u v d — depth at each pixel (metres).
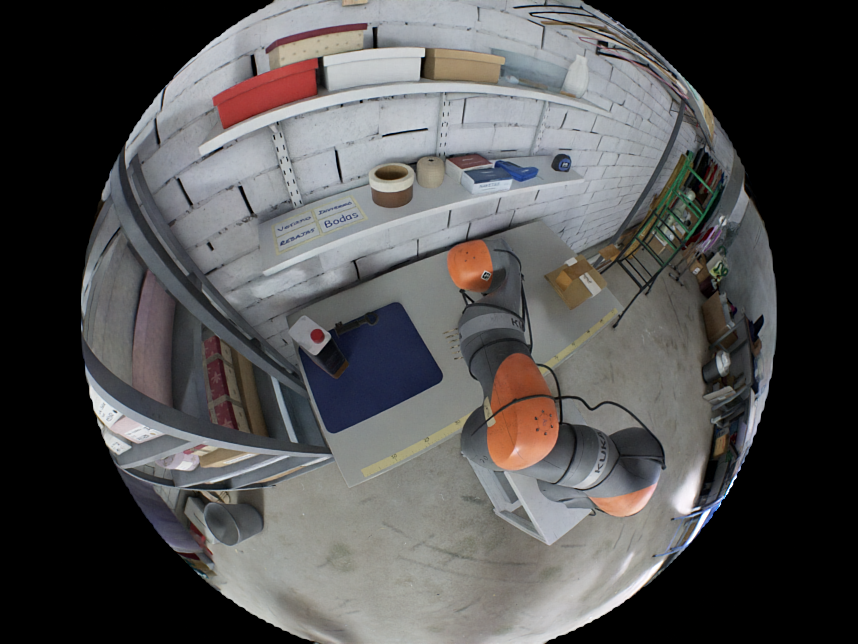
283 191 0.534
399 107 0.503
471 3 0.268
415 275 0.938
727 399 1.203
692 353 1.802
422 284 0.918
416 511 1.198
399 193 0.552
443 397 0.715
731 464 0.679
